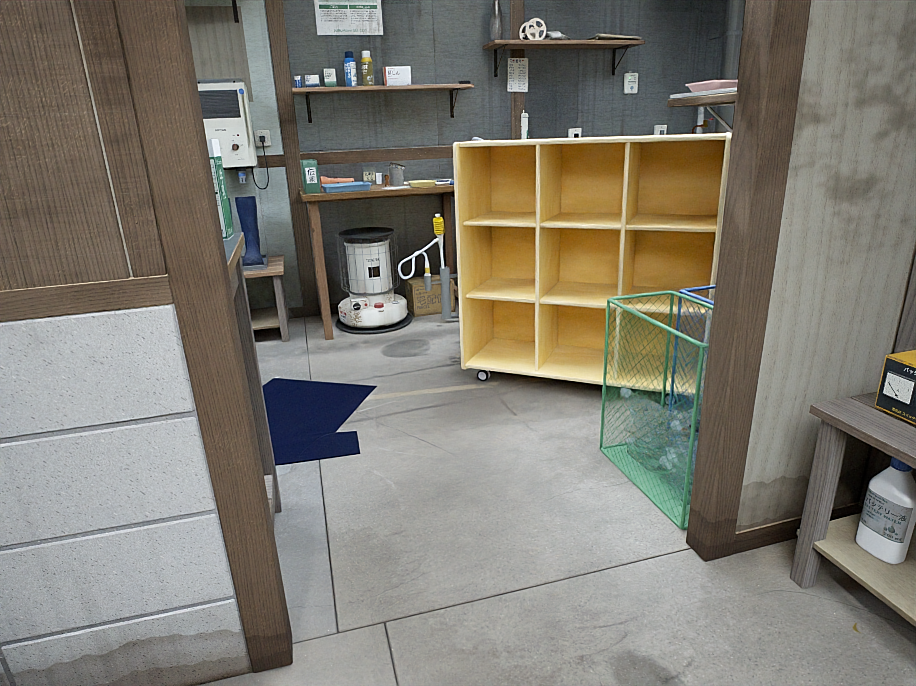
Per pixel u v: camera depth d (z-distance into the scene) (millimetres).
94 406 952
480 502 1743
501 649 1242
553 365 2504
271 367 2848
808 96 1123
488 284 2631
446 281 3291
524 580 1432
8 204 833
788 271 1243
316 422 2263
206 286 938
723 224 1249
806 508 1321
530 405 2344
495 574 1455
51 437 952
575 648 1236
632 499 1725
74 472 977
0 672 1055
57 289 884
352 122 3347
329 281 3597
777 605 1321
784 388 1347
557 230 2518
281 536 1627
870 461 1499
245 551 1108
